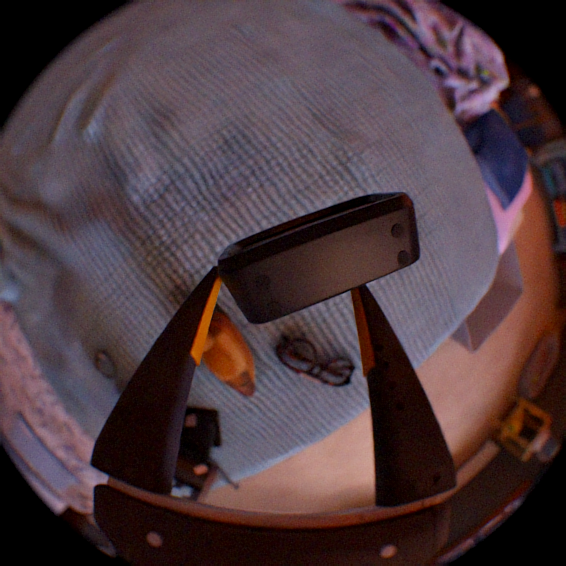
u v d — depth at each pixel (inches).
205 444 12.56
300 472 47.32
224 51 12.02
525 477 29.47
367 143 14.07
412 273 15.59
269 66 12.43
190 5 10.23
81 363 14.11
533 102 28.39
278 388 15.80
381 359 4.23
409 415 3.34
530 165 43.63
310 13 11.73
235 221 14.04
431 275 15.80
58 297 13.32
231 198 13.88
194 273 14.23
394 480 2.54
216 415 15.34
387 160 14.41
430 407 3.43
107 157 12.43
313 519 2.27
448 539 31.54
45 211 11.76
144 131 12.48
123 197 13.06
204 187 13.67
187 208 13.71
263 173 13.86
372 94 13.66
